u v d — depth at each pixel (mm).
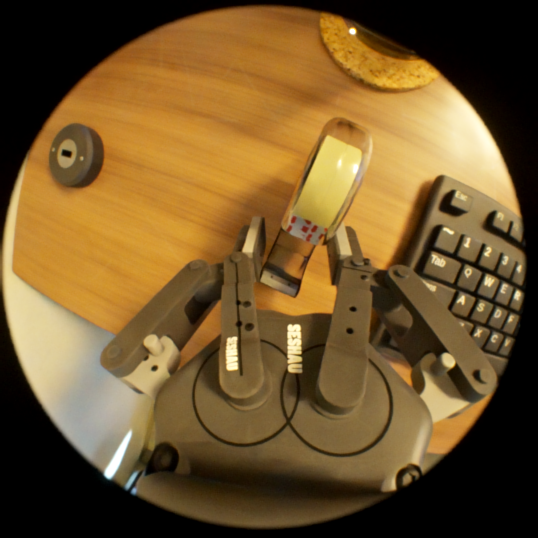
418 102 140
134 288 195
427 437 51
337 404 53
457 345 67
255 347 66
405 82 133
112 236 187
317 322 80
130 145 170
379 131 148
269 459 52
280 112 153
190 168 168
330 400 54
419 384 71
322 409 59
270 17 138
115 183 178
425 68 128
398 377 64
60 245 196
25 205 194
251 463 51
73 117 170
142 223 182
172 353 82
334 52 135
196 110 159
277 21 138
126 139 169
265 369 68
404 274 90
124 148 171
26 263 207
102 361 72
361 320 73
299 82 147
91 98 165
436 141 144
